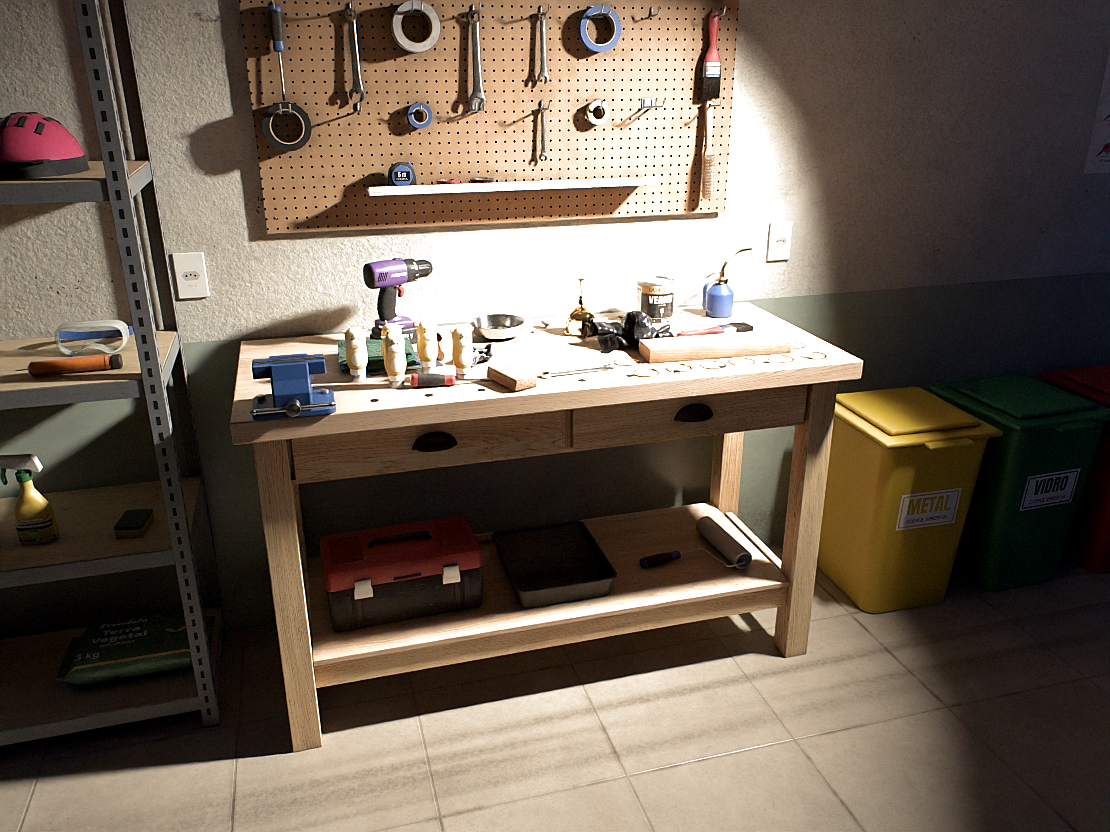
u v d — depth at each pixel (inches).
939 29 106.08
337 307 97.90
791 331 98.48
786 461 121.73
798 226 109.93
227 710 94.28
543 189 98.73
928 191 113.25
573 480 113.61
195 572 86.42
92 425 95.15
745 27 99.62
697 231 106.48
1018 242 119.73
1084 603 112.64
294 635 84.03
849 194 110.34
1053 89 113.11
